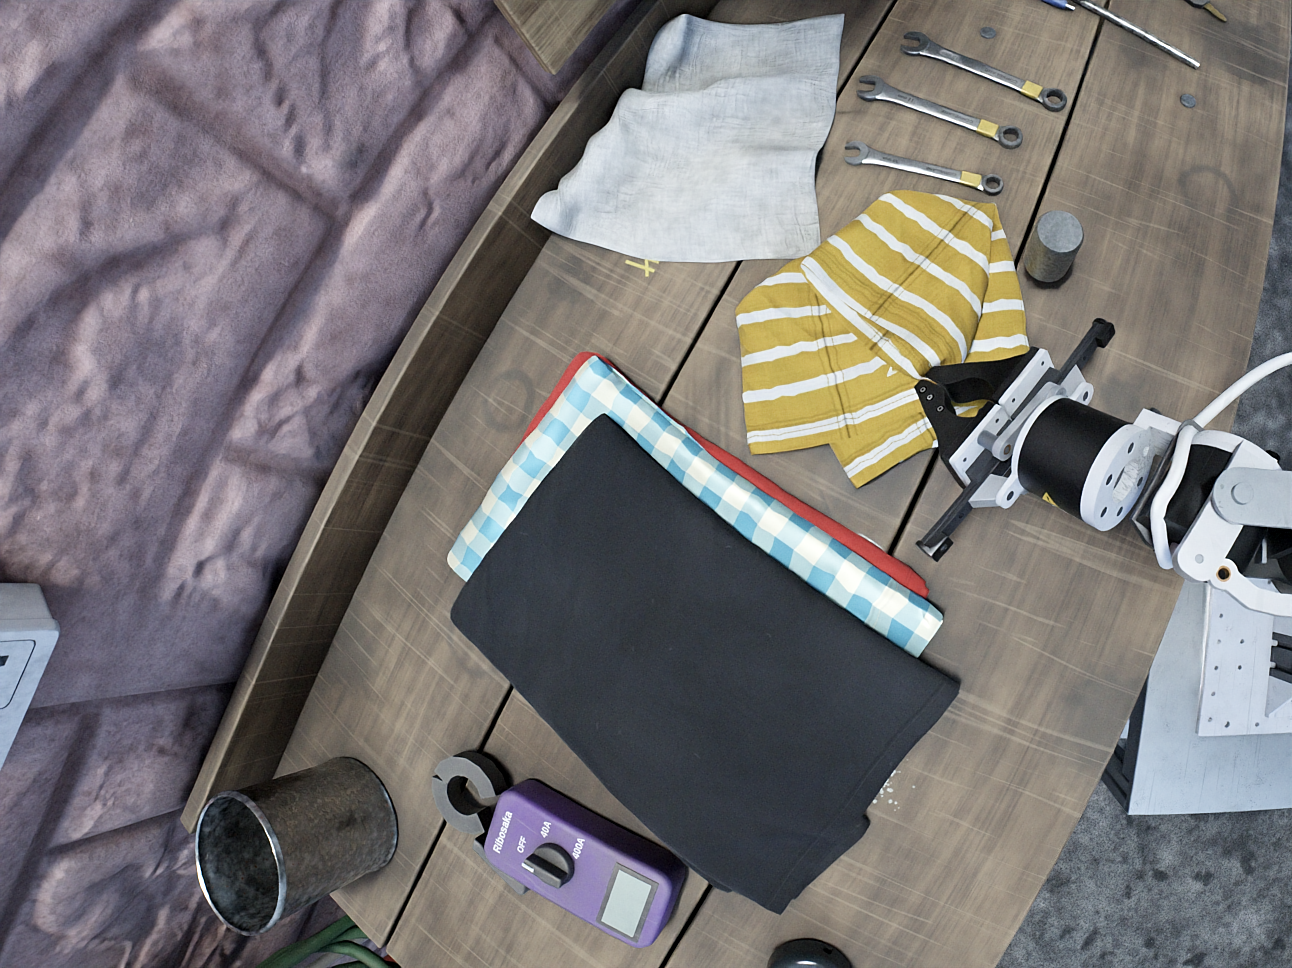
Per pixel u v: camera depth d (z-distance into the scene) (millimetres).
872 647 338
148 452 252
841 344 430
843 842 306
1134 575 364
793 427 426
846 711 332
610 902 271
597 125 533
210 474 299
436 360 442
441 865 305
